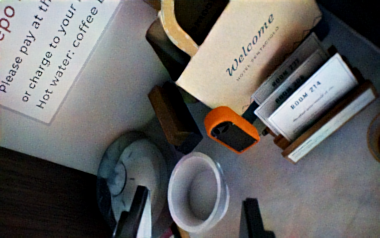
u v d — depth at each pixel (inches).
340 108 16.29
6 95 22.32
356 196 16.39
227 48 16.59
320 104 16.95
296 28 17.87
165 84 27.02
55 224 24.36
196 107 25.74
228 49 16.66
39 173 26.42
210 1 20.13
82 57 22.58
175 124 23.75
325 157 17.81
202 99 18.06
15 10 19.05
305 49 16.89
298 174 18.64
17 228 21.85
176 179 22.69
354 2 15.07
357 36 18.07
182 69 21.13
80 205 27.57
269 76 19.33
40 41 20.76
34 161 26.86
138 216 5.71
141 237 5.70
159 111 25.20
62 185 27.49
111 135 28.96
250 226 5.40
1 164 24.22
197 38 21.39
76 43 21.75
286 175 19.13
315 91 16.42
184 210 22.33
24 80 22.08
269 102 17.54
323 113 17.33
